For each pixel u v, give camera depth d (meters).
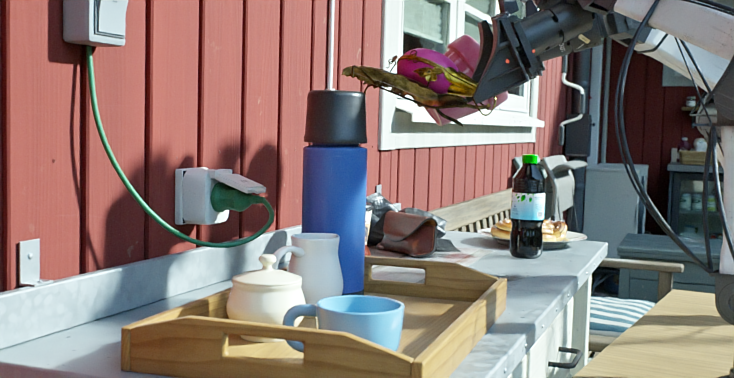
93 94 1.045
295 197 1.632
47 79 1.004
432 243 1.638
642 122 6.365
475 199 2.675
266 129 1.511
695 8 1.123
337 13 1.770
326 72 1.735
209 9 1.318
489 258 1.663
